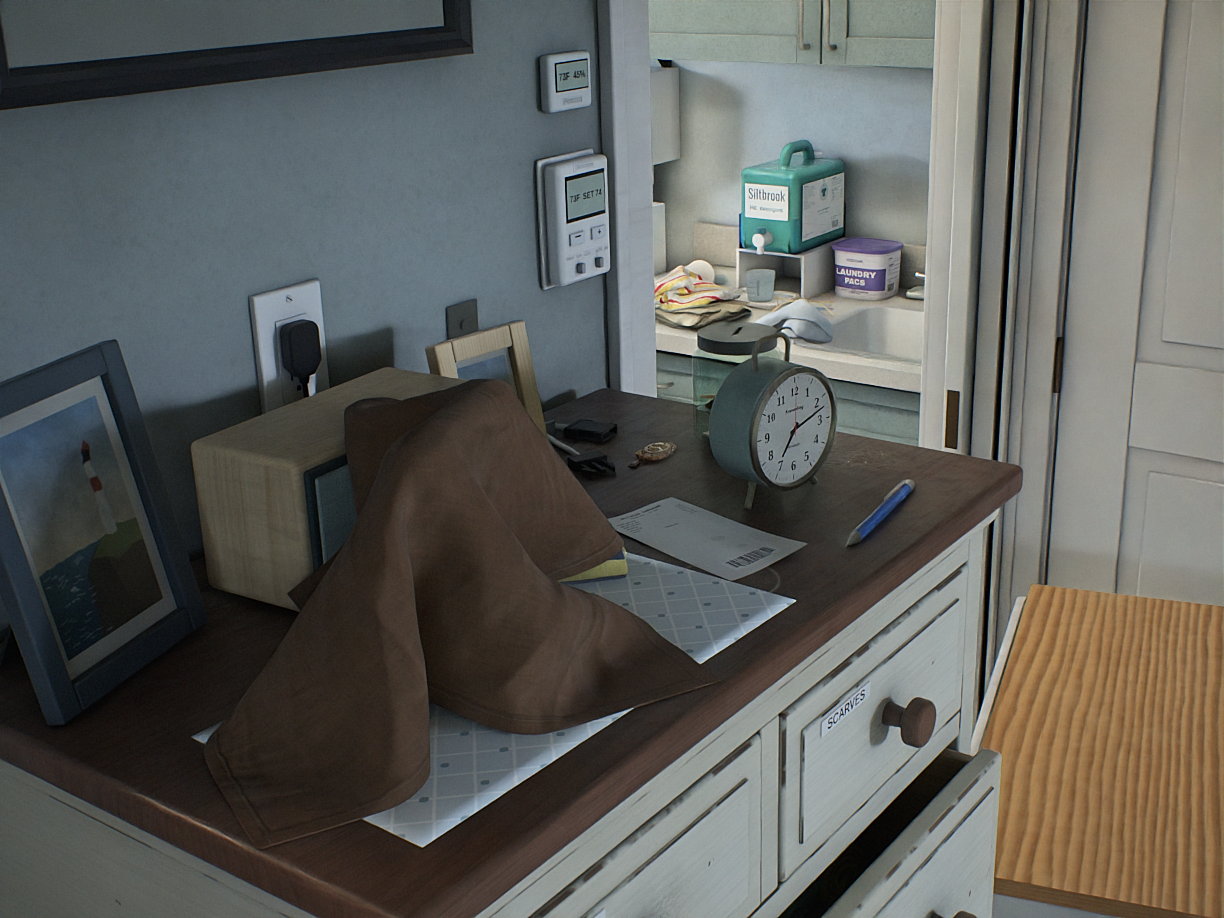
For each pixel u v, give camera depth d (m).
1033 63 2.286
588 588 1.067
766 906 1.081
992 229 2.379
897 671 1.184
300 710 0.855
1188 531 2.377
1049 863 1.613
